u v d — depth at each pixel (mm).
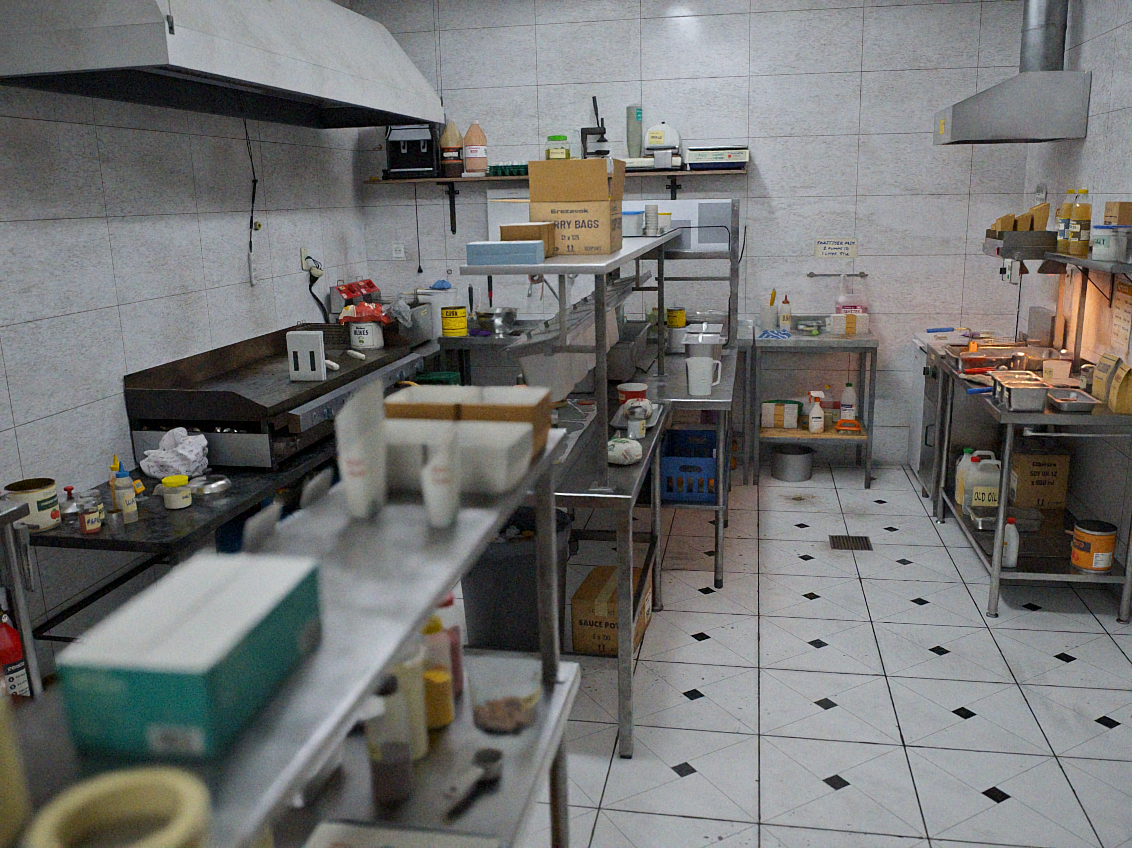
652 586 3924
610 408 3790
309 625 828
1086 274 4216
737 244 5163
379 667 808
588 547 4679
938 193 5535
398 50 5127
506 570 3178
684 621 3841
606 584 3681
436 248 6181
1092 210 4320
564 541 3258
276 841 1261
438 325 6174
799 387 5957
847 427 5472
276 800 632
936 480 4922
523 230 2745
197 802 584
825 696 3239
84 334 3624
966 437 4842
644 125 5731
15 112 3244
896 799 2675
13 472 3281
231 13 3325
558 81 5786
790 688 3298
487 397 1528
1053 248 4208
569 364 3087
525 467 1338
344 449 1156
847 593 4068
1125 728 2986
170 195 4143
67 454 3547
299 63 3674
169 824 600
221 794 630
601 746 2978
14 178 3250
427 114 5126
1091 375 4241
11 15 2942
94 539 3114
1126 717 3049
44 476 3430
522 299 6155
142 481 3755
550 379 2932
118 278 3814
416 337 5859
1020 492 4468
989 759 2849
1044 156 5061
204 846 575
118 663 662
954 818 2584
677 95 5677
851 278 5742
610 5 5625
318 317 5604
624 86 5721
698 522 4997
